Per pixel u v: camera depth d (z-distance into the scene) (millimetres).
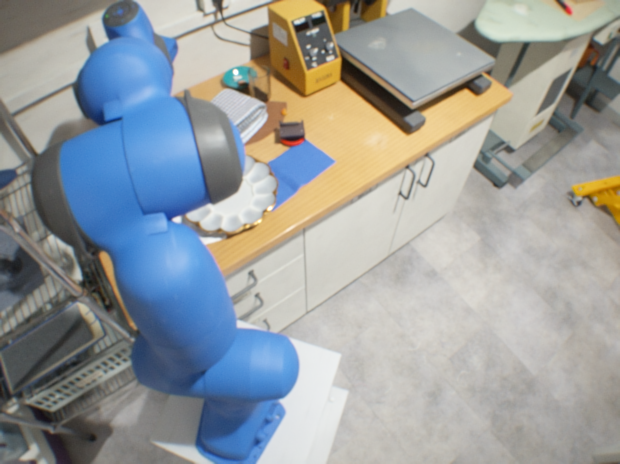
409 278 1765
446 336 1612
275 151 1102
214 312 402
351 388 1498
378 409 1450
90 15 917
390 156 1093
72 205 335
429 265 1801
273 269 1125
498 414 1420
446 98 1239
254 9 1219
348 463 1337
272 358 543
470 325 1636
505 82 1781
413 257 1825
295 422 832
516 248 1848
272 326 1436
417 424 1414
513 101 1935
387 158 1089
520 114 1937
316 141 1124
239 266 933
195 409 843
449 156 1364
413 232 1698
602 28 1647
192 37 1157
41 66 919
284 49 1169
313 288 1420
